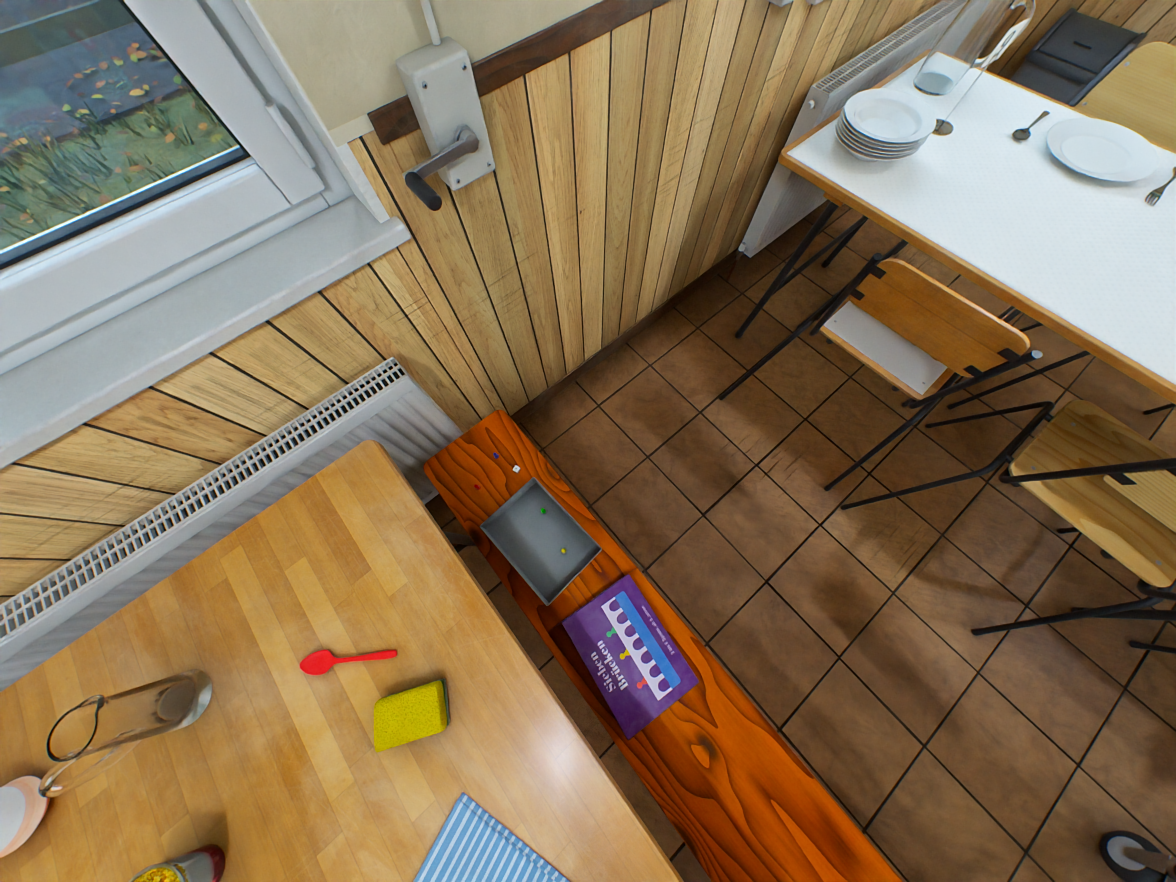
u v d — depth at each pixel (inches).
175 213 20.72
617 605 33.56
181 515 27.96
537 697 23.17
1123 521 36.68
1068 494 37.74
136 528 27.93
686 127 37.88
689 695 32.22
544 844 20.69
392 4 18.40
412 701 21.99
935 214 36.90
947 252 35.14
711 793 29.83
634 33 27.39
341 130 20.52
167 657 24.55
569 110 28.34
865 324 45.71
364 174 22.69
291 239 24.96
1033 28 74.63
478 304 36.58
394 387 31.72
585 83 27.66
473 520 38.15
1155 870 37.50
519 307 40.95
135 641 24.95
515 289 38.48
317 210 25.59
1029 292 33.21
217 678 24.03
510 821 21.08
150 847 21.14
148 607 25.69
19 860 21.13
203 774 22.26
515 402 56.17
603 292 50.23
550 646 33.85
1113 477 29.78
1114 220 35.95
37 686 24.17
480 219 30.00
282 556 26.67
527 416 61.99
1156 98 42.40
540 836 20.82
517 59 23.41
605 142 32.62
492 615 24.91
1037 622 42.76
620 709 30.73
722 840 28.81
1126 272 33.70
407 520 27.36
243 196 22.01
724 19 31.64
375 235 24.90
